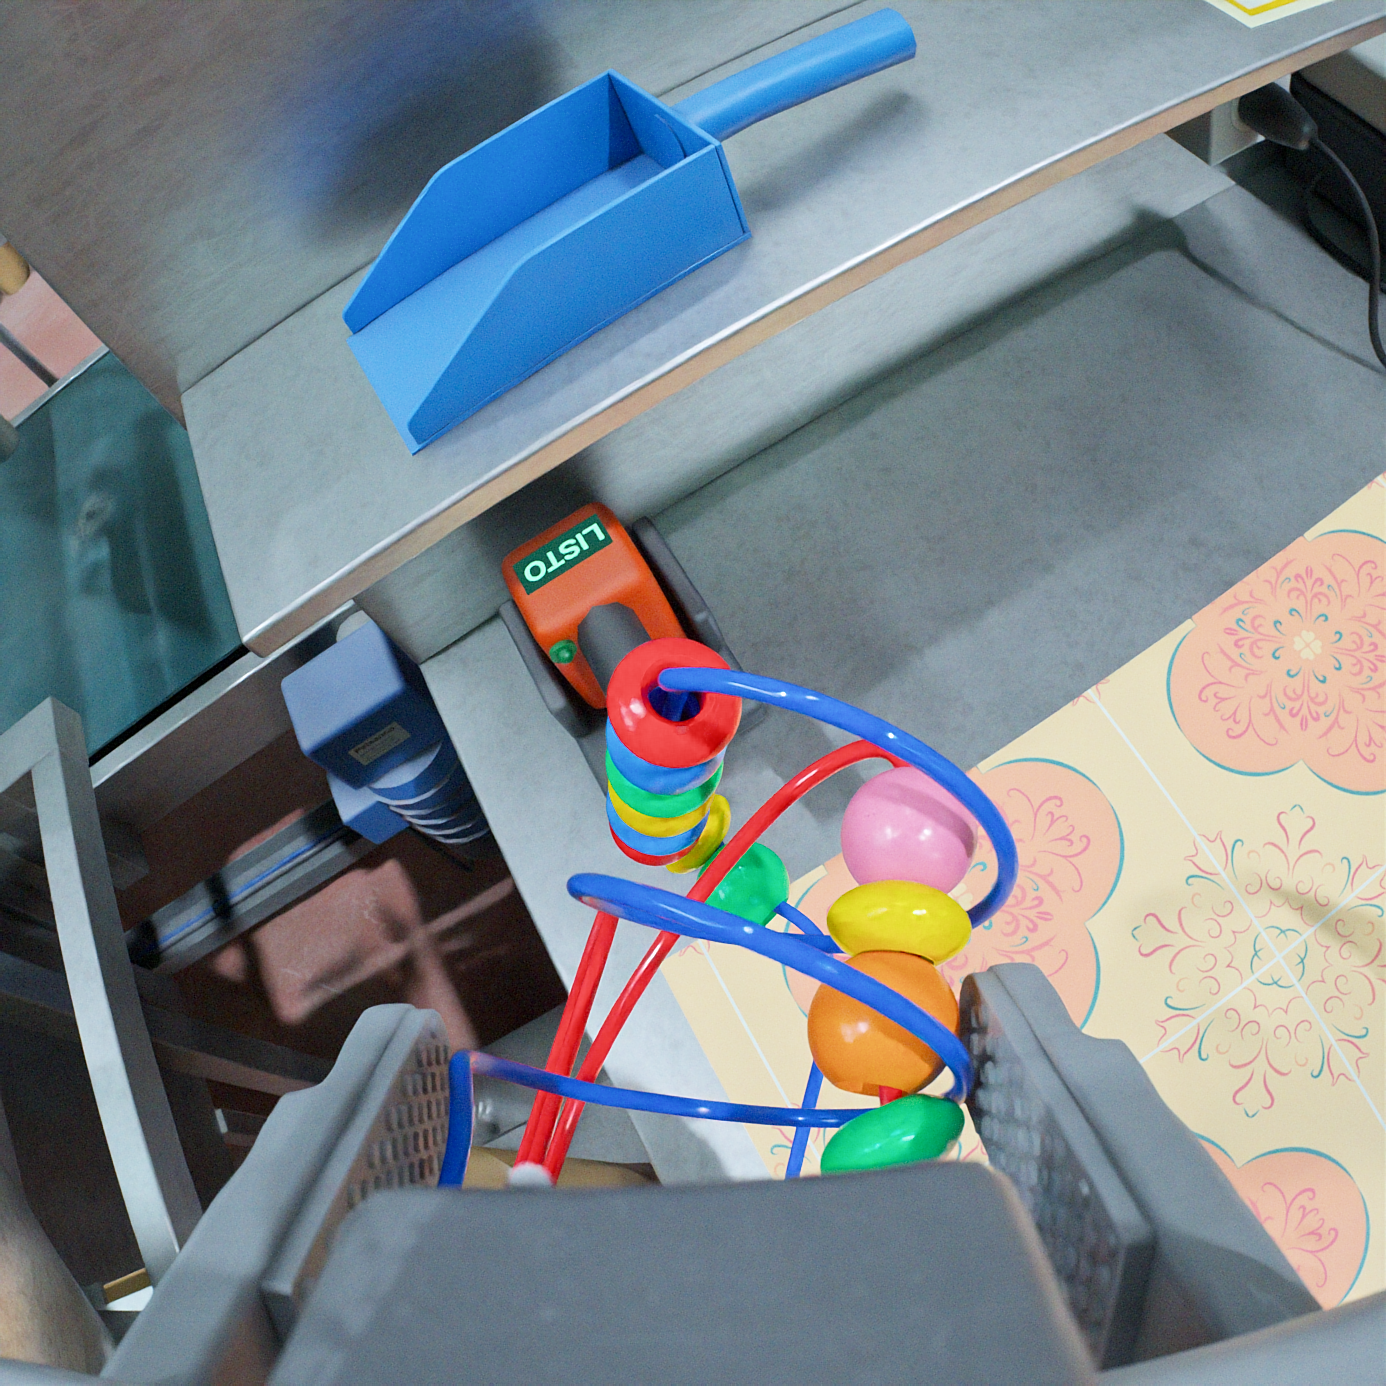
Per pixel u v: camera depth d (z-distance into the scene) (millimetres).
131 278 403
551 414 378
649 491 664
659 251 374
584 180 427
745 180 405
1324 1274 388
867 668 599
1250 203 658
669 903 126
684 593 583
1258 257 636
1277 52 362
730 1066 527
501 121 429
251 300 442
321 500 396
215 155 380
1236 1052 451
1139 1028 473
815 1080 223
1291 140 514
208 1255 87
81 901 512
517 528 637
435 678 683
